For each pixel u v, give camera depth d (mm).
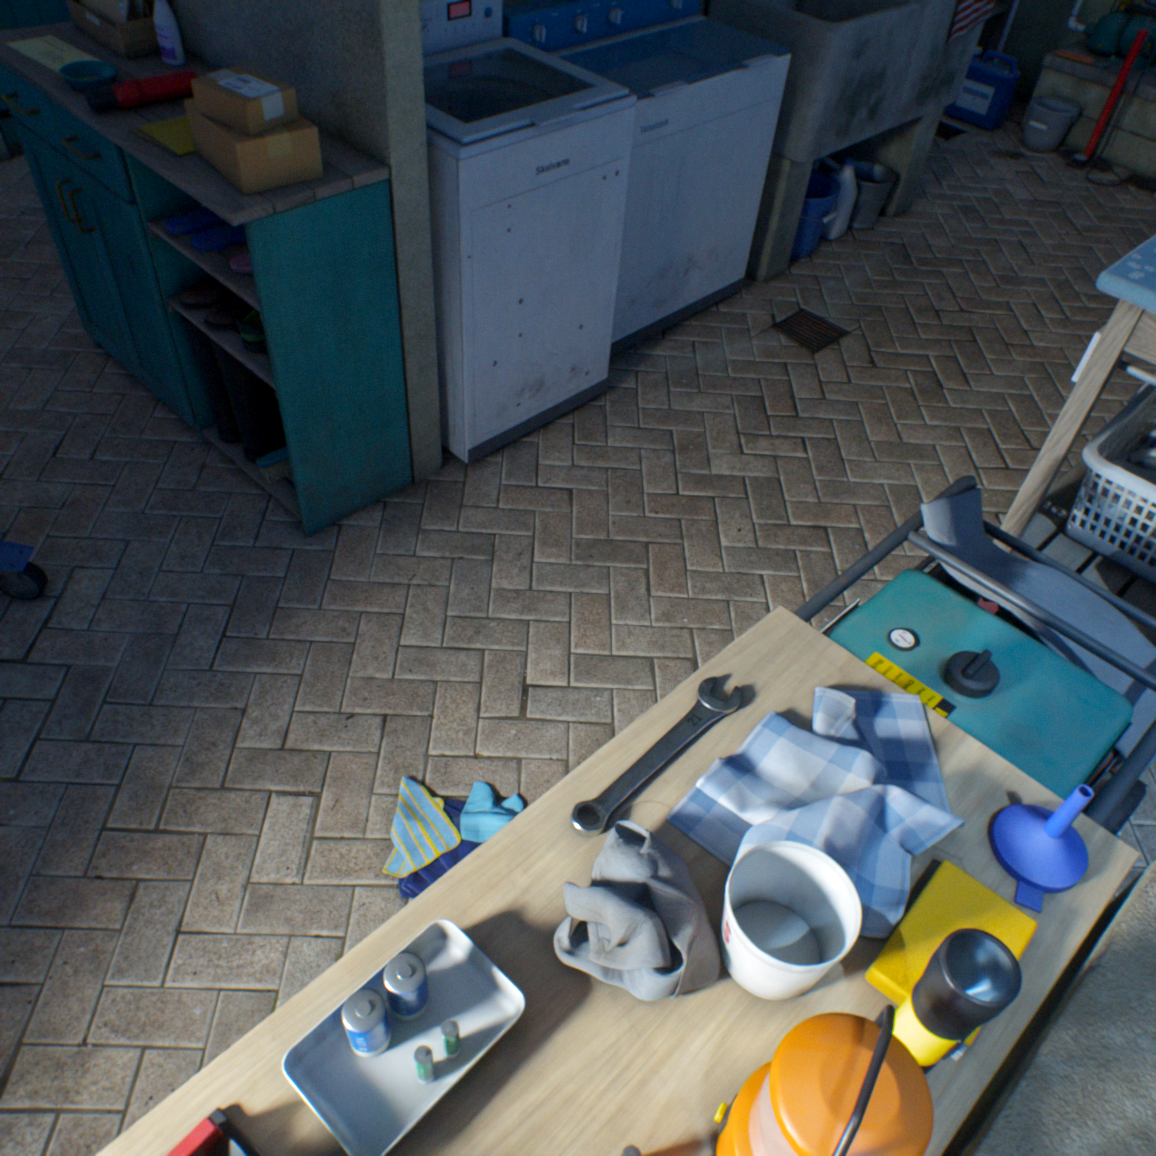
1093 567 2376
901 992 824
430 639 2276
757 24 3067
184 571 2370
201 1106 743
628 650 2300
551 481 2706
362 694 2152
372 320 2227
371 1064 770
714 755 1001
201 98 1866
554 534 2557
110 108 2095
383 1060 773
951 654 1588
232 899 1809
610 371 3101
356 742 2064
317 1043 770
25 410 2738
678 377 3107
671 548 2555
